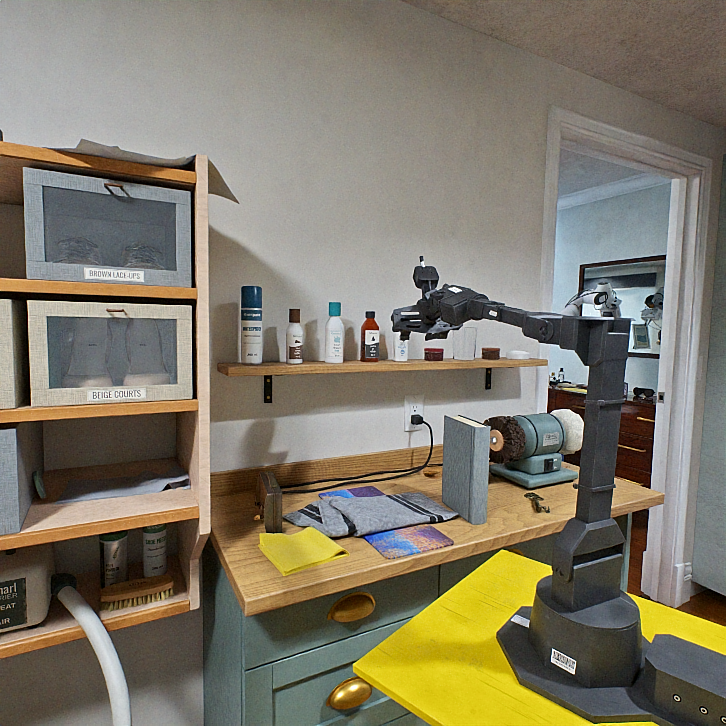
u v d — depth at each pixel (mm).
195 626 1220
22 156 688
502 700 549
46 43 981
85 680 1109
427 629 675
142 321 1044
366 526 976
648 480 3009
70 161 716
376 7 1319
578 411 3454
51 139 998
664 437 2258
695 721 508
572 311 3290
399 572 891
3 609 852
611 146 1829
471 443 1056
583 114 1736
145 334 1054
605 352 563
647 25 1441
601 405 565
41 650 1063
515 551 1114
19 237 985
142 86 1068
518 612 705
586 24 1442
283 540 947
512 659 605
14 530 728
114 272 762
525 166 1624
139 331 1048
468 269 1543
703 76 1723
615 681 560
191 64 1112
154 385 803
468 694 557
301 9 1222
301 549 916
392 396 1445
